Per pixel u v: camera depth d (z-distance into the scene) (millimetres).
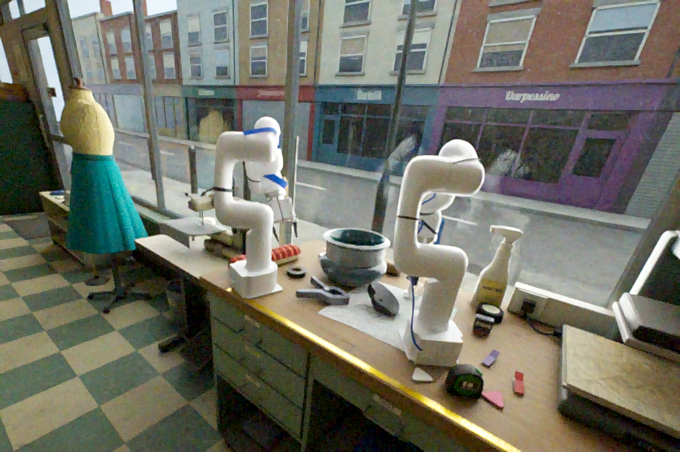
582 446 581
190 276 1386
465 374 643
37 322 2120
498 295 1013
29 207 4172
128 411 1552
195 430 1490
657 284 737
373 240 1181
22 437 1389
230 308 1041
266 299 967
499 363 783
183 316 2179
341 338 818
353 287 1104
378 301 934
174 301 2123
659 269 729
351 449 1055
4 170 3894
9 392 1595
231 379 1166
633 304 655
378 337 837
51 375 1716
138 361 1872
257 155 878
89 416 1508
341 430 1120
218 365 1203
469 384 647
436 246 712
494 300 1021
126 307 2382
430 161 664
